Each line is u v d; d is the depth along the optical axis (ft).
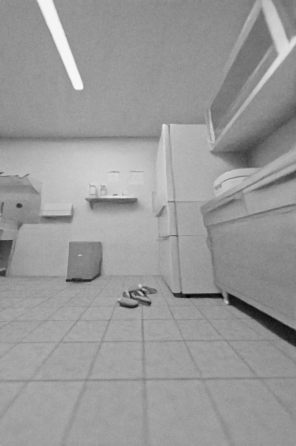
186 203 3.504
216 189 3.011
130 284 4.109
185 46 3.692
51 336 1.833
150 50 3.764
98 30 3.403
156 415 0.986
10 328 2.013
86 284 4.140
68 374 1.300
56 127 6.238
